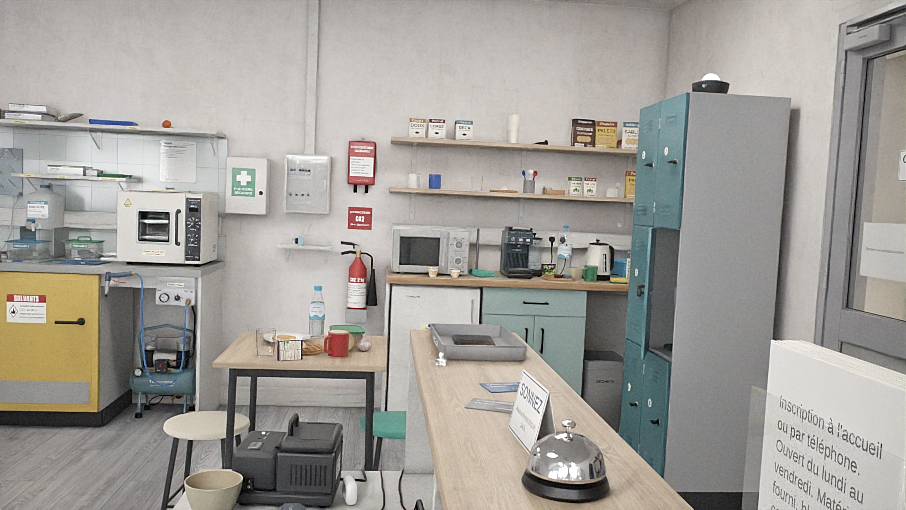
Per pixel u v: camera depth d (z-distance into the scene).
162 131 4.451
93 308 4.103
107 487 3.384
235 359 2.689
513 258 4.602
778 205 3.337
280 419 4.529
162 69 4.640
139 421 4.365
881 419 0.284
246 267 4.781
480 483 0.748
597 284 4.367
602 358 4.809
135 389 4.443
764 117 3.300
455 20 4.783
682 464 3.390
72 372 4.119
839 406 0.310
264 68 4.696
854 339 2.889
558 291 4.369
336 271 4.837
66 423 4.215
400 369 4.322
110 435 4.096
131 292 4.640
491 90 4.839
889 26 2.741
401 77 4.779
